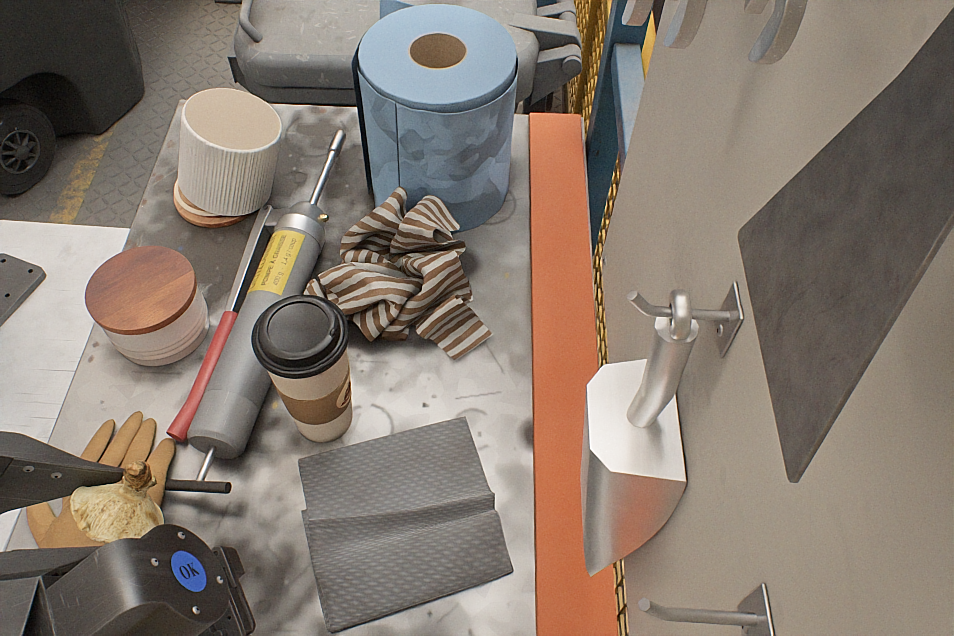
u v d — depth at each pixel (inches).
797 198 7.65
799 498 11.24
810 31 11.58
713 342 15.58
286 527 28.88
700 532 15.92
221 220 37.00
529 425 31.49
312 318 26.35
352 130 41.23
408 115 31.37
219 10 104.39
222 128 34.24
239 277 34.42
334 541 27.78
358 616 26.78
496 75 31.84
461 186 34.67
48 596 14.59
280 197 38.37
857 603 9.48
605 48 36.41
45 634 14.28
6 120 78.92
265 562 28.14
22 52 76.00
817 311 7.05
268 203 38.13
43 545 27.49
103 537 19.40
